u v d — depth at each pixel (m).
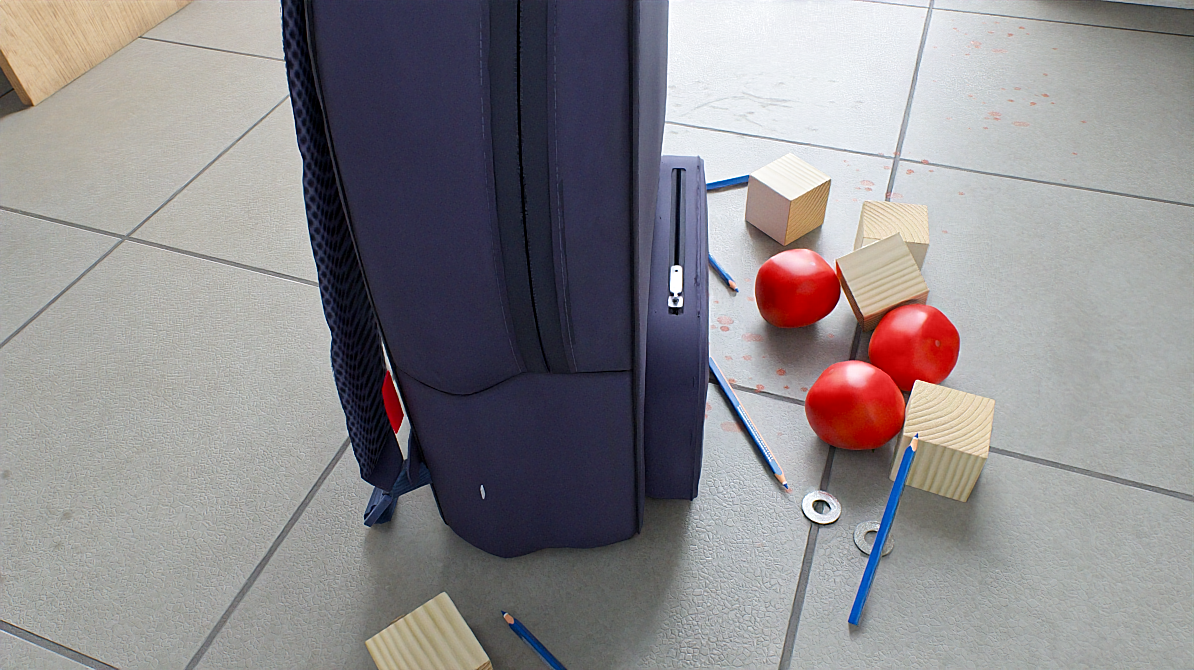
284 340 0.692
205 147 0.896
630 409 0.442
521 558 0.544
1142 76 0.905
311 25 0.326
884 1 1.053
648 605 0.518
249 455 0.612
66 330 0.712
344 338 0.452
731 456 0.591
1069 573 0.520
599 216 0.346
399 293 0.379
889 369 0.597
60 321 0.720
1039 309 0.675
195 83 0.992
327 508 0.578
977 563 0.527
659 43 0.372
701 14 1.053
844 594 0.517
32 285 0.754
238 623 0.523
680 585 0.526
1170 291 0.682
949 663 0.485
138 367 0.678
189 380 0.666
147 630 0.523
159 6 1.098
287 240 0.782
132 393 0.659
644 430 0.495
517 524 0.503
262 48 1.045
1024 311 0.675
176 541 0.565
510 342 0.390
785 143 0.851
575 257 0.352
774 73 0.946
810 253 0.651
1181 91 0.881
